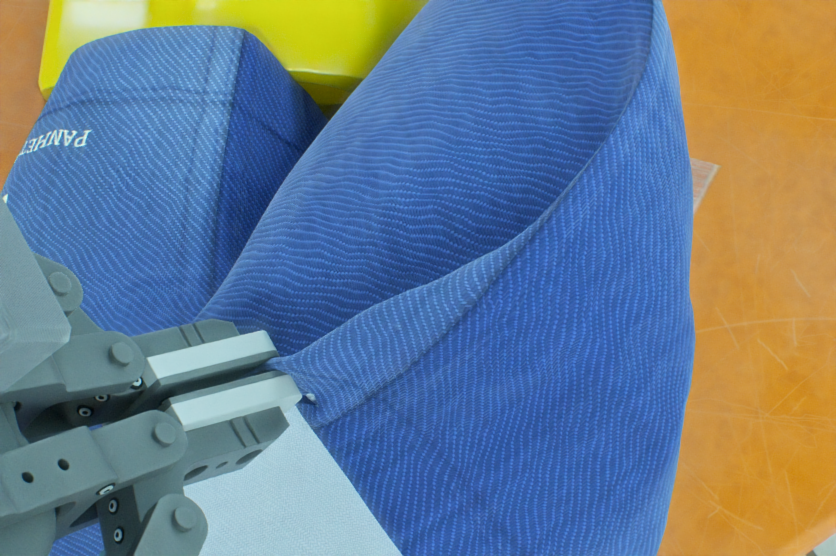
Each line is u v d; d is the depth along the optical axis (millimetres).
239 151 548
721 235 615
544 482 474
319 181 506
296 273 493
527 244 445
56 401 426
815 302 611
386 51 568
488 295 448
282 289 493
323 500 483
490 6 517
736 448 603
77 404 441
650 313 462
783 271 613
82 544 524
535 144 485
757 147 620
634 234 456
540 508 476
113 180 549
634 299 459
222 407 448
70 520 425
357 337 457
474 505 477
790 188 618
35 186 554
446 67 508
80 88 560
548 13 501
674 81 472
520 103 491
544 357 459
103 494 420
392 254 484
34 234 549
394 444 475
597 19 490
